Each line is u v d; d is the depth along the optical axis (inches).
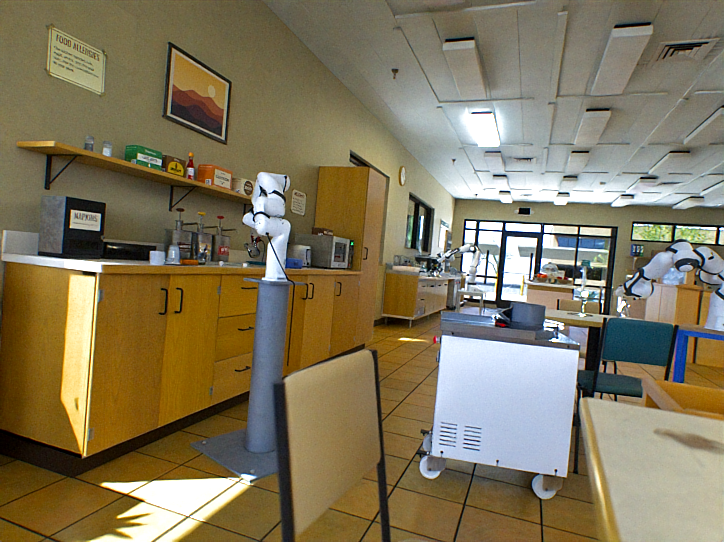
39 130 84.09
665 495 21.90
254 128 146.50
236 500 72.50
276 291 88.51
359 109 227.66
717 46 147.71
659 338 91.94
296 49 166.29
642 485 22.77
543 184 393.09
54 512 65.24
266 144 153.69
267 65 150.12
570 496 83.51
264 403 88.88
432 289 327.54
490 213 504.77
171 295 87.64
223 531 64.25
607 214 465.23
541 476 82.07
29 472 75.51
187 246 107.51
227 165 135.52
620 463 25.31
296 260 136.40
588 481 90.41
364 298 191.46
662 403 43.66
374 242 197.06
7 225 80.44
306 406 27.71
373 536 66.13
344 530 66.97
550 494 81.67
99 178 96.45
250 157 145.89
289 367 134.91
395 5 140.32
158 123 109.88
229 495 73.79
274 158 159.08
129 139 102.58
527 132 253.80
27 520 62.90
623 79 168.59
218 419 106.15
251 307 113.47
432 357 200.74
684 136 237.70
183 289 90.54
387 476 85.11
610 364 221.79
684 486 23.08
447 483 84.42
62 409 75.10
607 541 17.76
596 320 116.35
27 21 80.51
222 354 104.20
